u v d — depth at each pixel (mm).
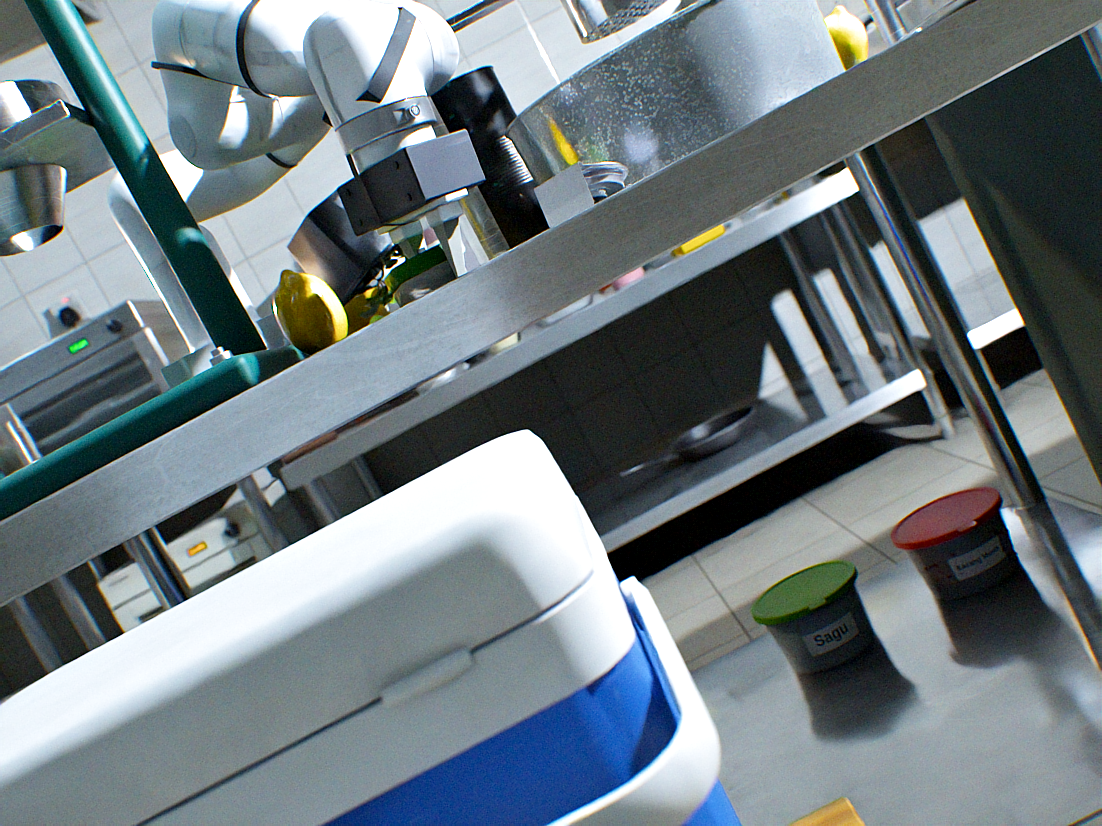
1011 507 1557
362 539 575
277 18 932
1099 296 1318
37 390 2807
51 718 529
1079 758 967
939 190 3320
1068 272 1361
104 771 486
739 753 1281
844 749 1175
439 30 923
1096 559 1290
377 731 485
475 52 3249
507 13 3241
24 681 3396
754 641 1566
